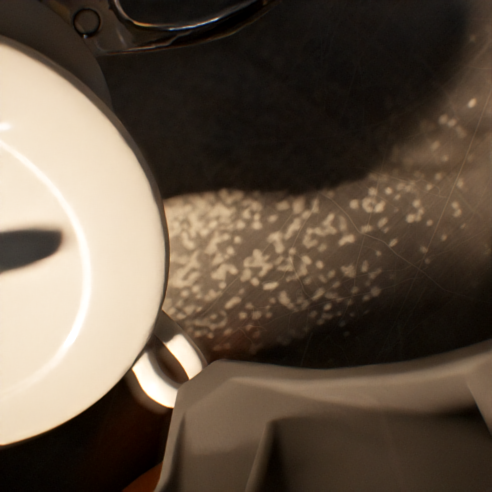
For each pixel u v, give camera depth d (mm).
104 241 131
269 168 220
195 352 167
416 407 86
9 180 121
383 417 92
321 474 93
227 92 206
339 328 252
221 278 234
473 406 78
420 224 239
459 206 238
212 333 243
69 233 129
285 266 236
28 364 143
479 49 214
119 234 131
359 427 94
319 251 236
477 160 232
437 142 226
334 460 93
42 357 143
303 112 213
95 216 128
